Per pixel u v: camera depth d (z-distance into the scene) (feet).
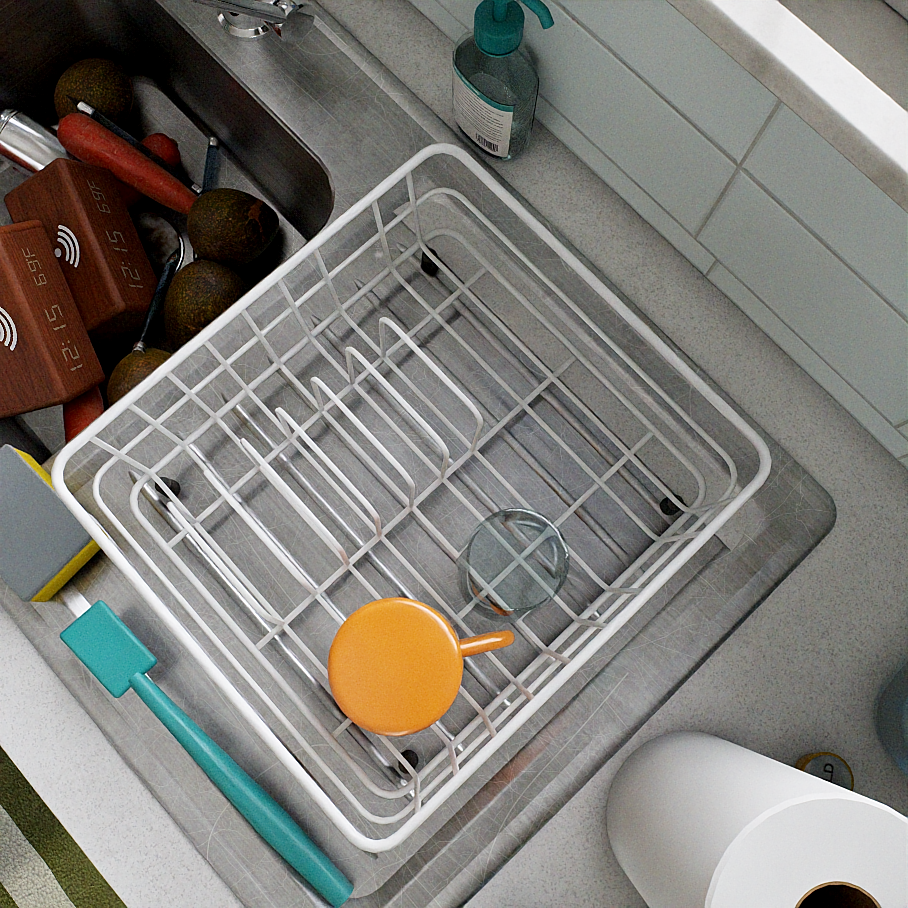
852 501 1.979
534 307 1.999
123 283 2.386
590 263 2.092
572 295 2.076
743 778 1.319
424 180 2.141
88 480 1.988
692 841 1.253
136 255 2.491
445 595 1.938
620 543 1.967
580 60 1.853
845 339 1.824
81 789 1.828
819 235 1.649
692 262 2.095
